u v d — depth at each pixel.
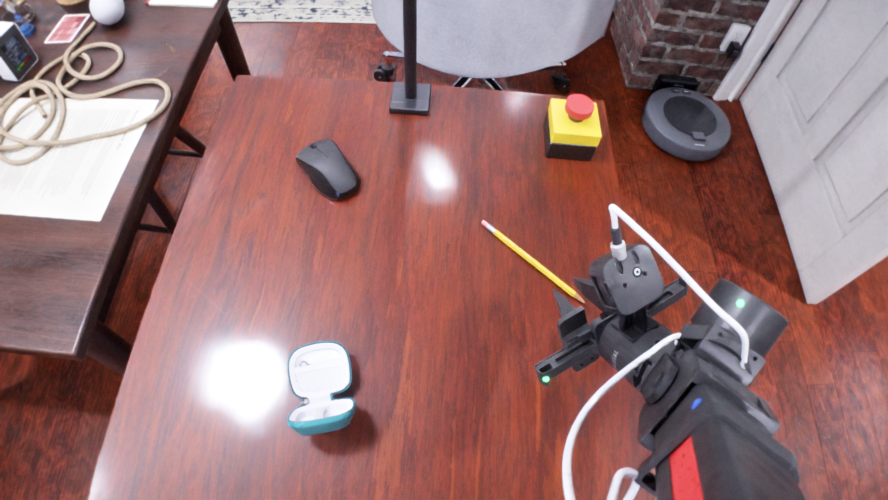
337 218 0.654
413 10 0.620
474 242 0.644
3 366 1.264
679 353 0.365
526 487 0.498
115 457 0.491
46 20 0.887
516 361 0.566
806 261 1.476
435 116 0.753
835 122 1.363
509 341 0.578
